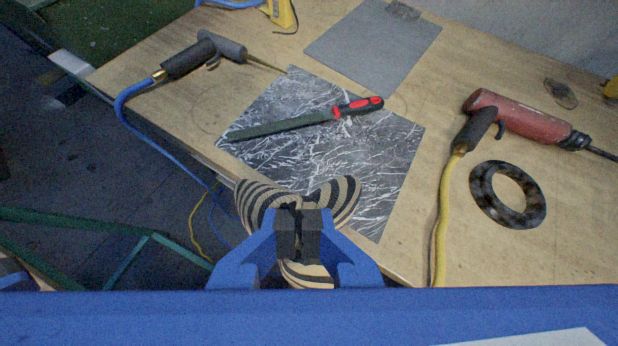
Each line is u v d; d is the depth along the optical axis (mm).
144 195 1127
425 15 531
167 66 359
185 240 1043
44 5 372
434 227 295
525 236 298
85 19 428
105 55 487
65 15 402
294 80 399
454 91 417
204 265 883
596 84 455
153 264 989
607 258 291
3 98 1341
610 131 397
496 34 537
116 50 500
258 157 323
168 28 447
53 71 1265
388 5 521
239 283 56
